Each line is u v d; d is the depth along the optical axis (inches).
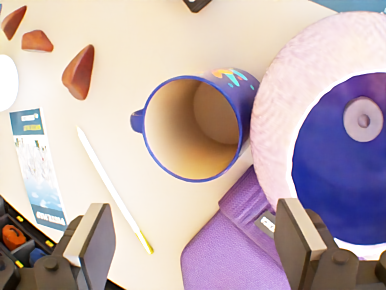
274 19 11.24
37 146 17.88
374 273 2.94
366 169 10.90
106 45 14.27
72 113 16.13
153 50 13.43
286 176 6.98
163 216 15.50
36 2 15.48
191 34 12.61
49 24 15.39
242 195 12.51
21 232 66.26
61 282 2.75
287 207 4.34
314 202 10.73
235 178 13.50
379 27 5.99
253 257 13.30
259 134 7.74
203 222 14.69
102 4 13.81
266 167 7.60
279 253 4.56
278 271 13.02
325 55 6.33
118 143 15.40
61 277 2.83
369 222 9.67
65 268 2.99
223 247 13.77
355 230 9.50
